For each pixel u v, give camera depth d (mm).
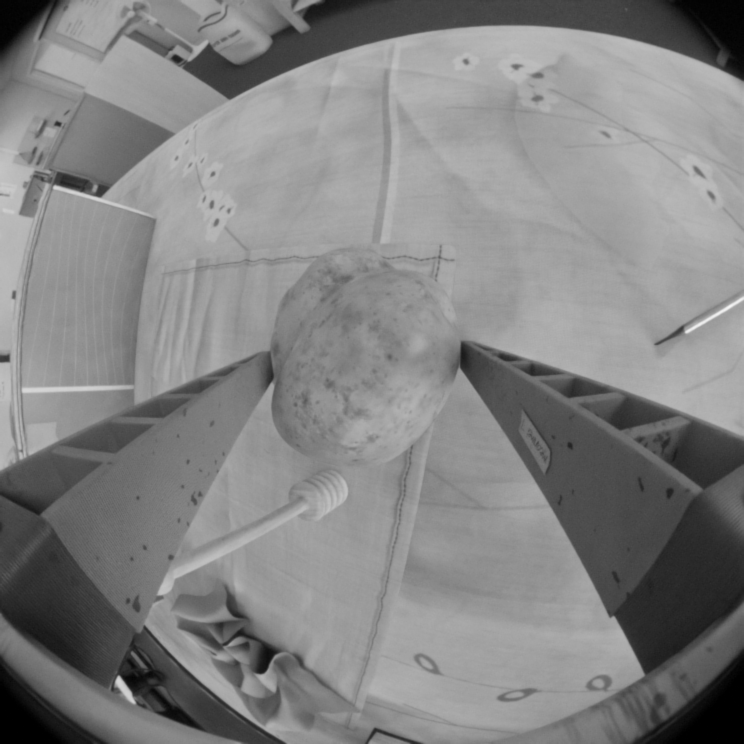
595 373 108
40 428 170
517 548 120
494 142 123
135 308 259
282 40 1257
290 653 181
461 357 109
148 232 254
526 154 116
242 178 199
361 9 1000
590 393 55
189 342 217
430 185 139
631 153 91
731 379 74
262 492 184
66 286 186
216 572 214
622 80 82
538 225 117
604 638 91
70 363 199
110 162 1026
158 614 302
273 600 185
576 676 92
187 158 242
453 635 129
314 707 173
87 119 620
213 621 184
